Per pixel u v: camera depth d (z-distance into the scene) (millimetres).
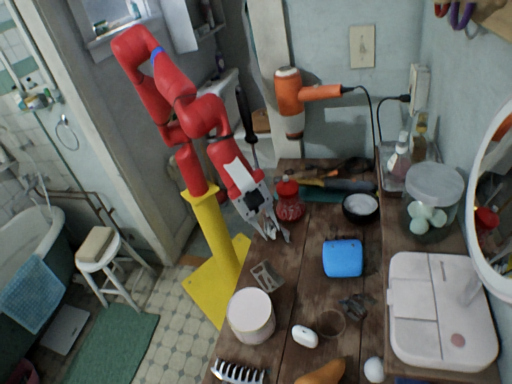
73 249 2275
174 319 1594
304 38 766
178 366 1377
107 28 1240
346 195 762
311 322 570
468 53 382
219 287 1679
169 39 1759
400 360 307
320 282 635
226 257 1472
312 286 632
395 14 652
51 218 1766
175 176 1854
